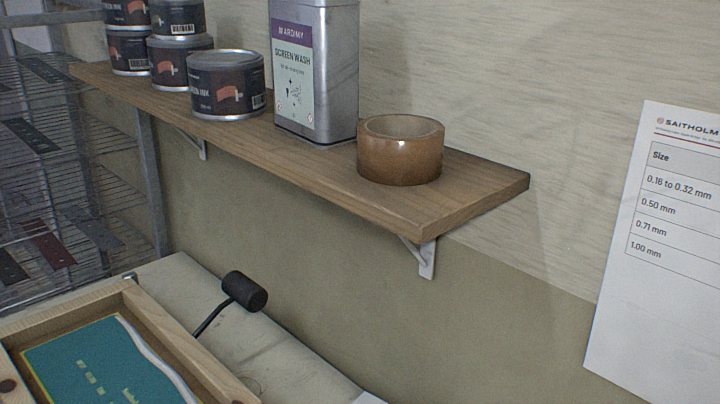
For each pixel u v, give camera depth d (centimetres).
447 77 64.8
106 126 151.0
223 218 116.6
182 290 121.7
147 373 87.8
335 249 90.8
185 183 125.1
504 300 68.3
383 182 56.6
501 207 64.6
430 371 82.4
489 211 66.0
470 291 71.9
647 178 51.3
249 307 93.2
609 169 54.1
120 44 94.3
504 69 59.1
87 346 93.3
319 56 61.2
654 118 49.4
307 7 60.1
